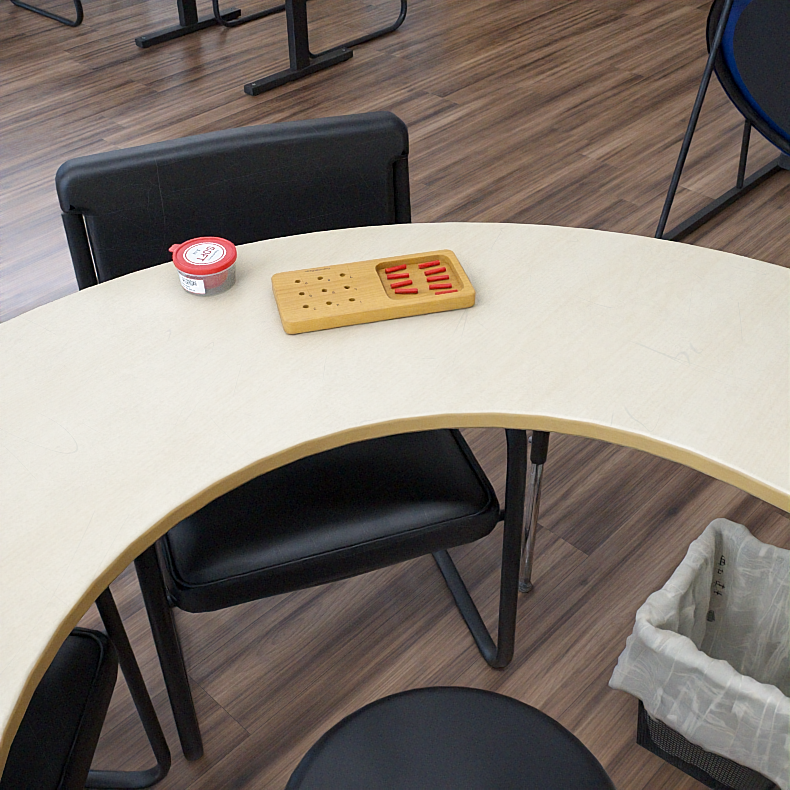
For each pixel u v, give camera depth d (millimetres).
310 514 1490
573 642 1880
